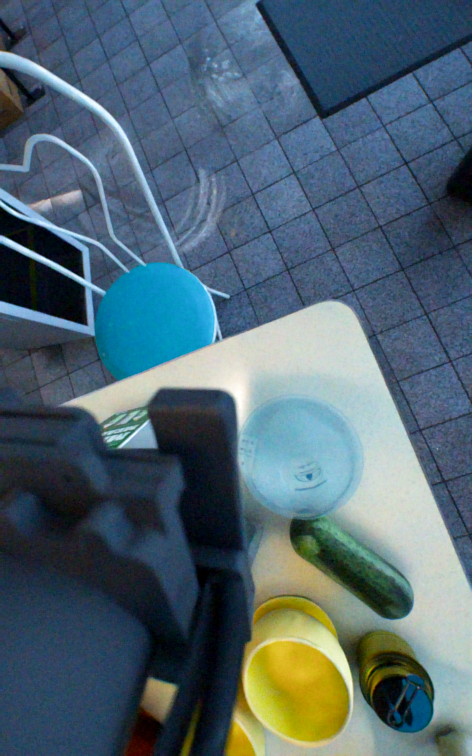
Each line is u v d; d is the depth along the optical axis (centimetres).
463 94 97.7
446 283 95.3
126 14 138.2
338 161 107.1
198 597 6.2
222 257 115.8
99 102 137.7
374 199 102.9
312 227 107.7
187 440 5.9
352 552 25.7
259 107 116.6
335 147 107.7
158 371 37.1
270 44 117.4
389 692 24.2
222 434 5.7
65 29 147.6
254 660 29.7
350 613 29.6
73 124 140.7
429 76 101.0
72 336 121.8
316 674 29.1
